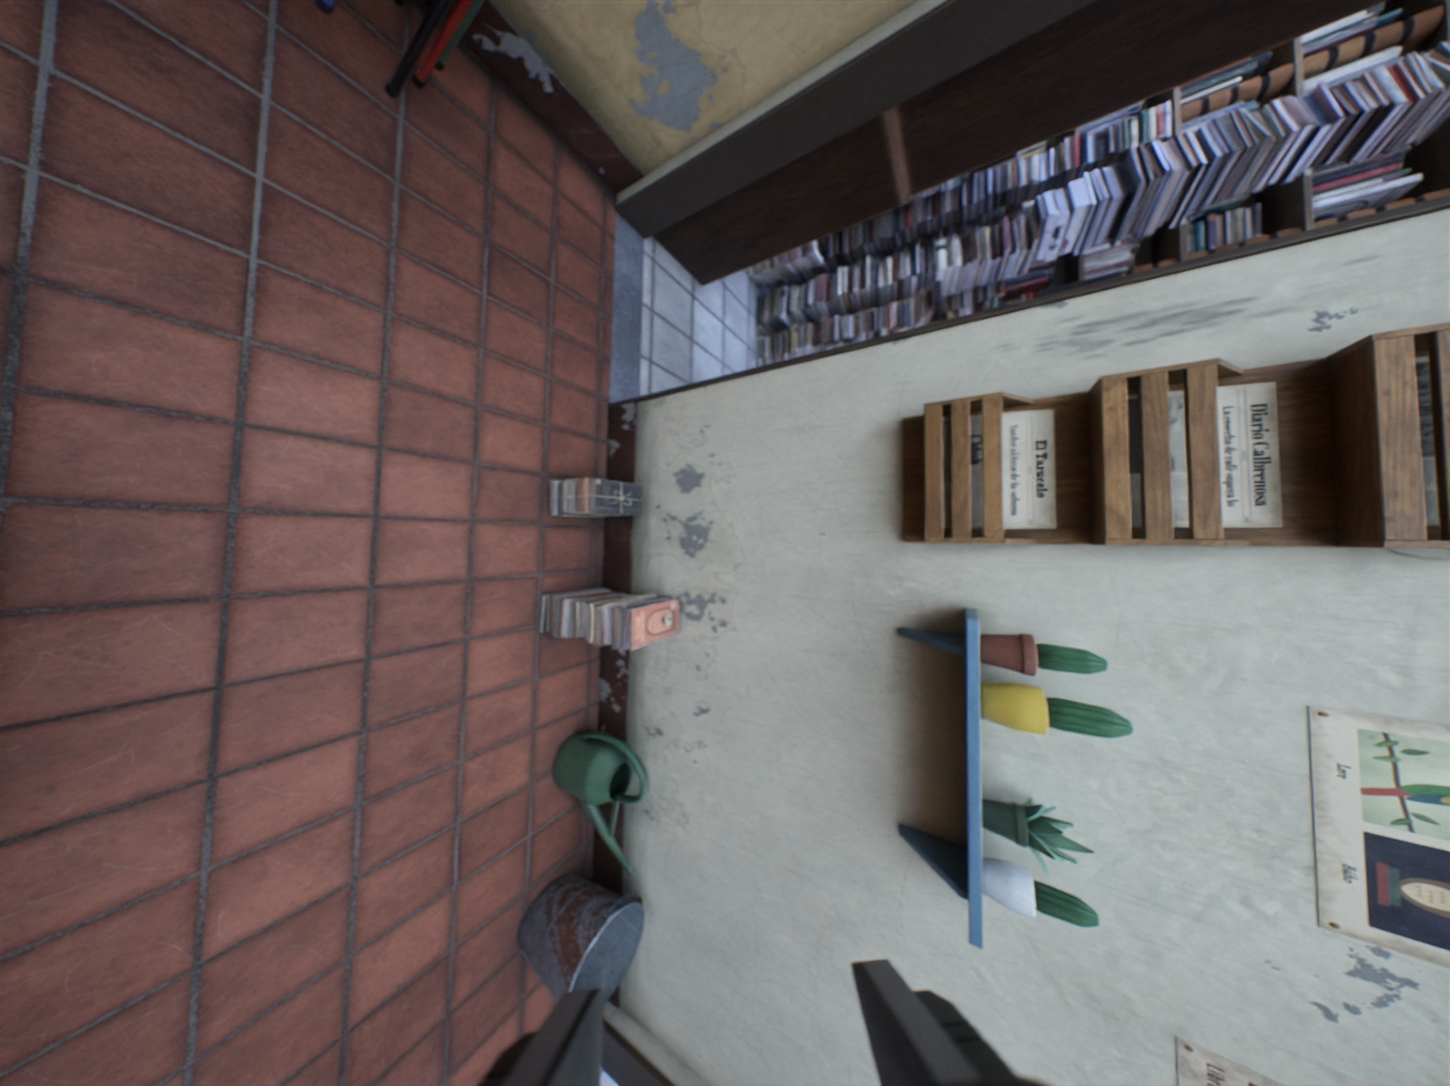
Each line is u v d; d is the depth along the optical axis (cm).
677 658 120.7
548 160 122.3
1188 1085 62.9
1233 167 145.0
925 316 198.6
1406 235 56.3
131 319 60.7
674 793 118.7
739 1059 103.4
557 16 96.9
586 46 102.7
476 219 104.0
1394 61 151.5
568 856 126.3
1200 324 66.5
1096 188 165.1
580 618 112.9
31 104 54.3
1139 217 163.9
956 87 108.4
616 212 146.3
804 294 230.9
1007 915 76.0
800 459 103.0
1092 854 70.2
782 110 111.1
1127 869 67.8
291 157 75.4
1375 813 55.2
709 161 126.2
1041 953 73.1
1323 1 90.5
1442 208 54.8
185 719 64.6
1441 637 53.3
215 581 67.3
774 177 135.9
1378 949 54.6
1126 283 71.2
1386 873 54.5
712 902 110.0
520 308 114.2
